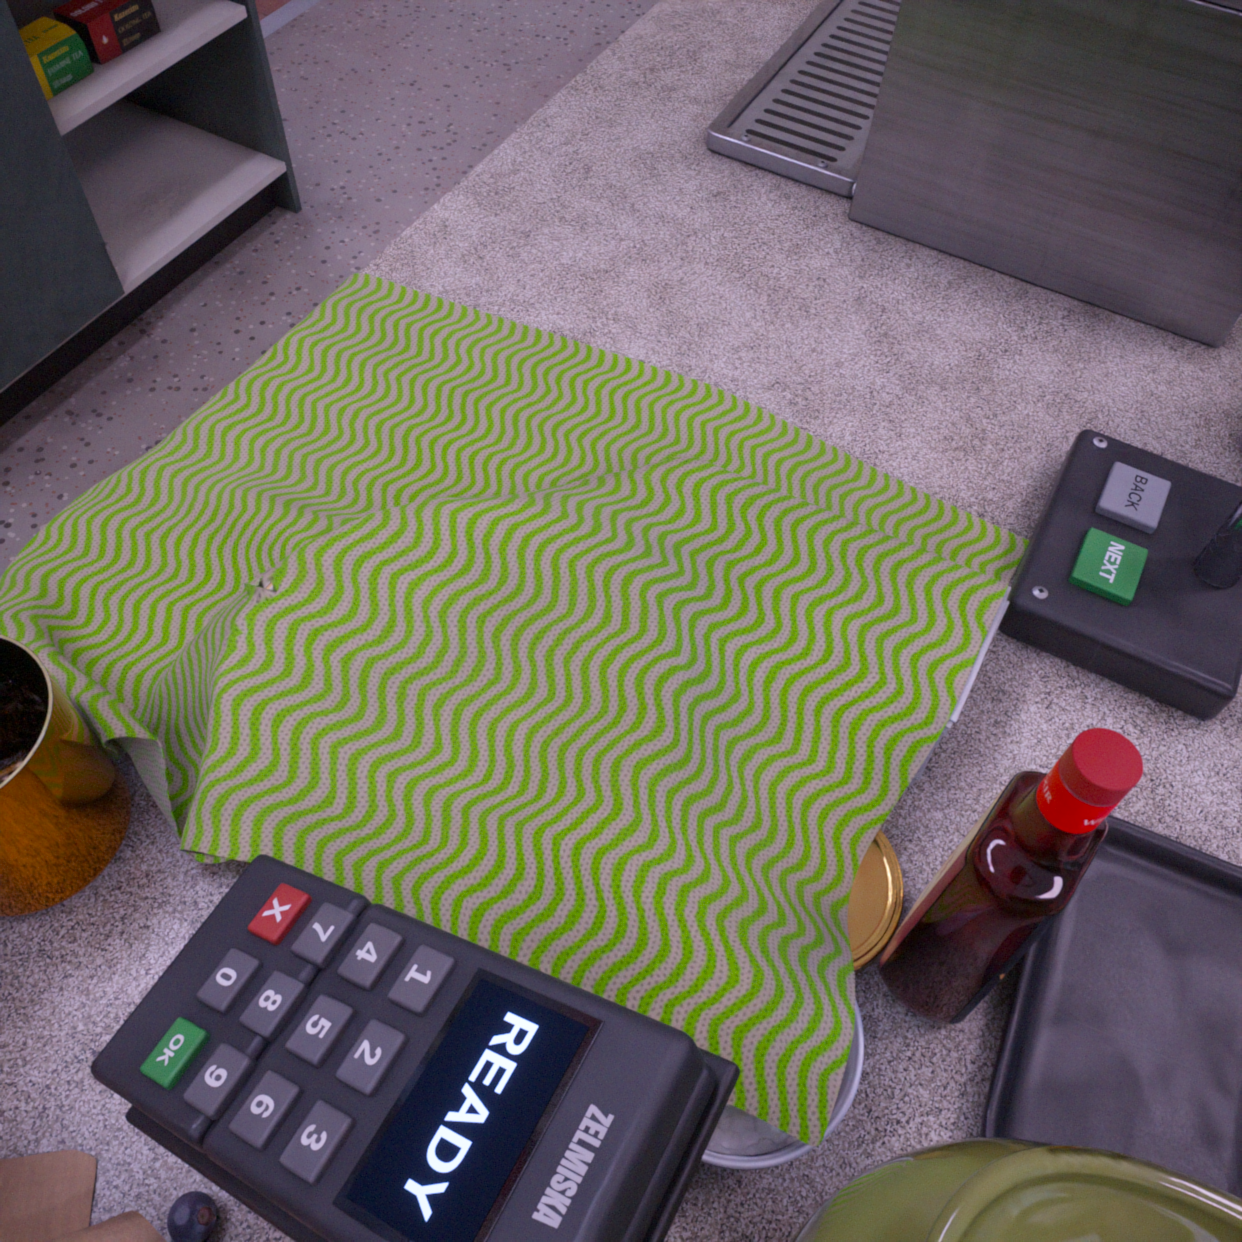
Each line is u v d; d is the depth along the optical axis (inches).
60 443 73.01
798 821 17.61
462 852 15.49
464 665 17.94
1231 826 19.35
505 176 29.50
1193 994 17.56
